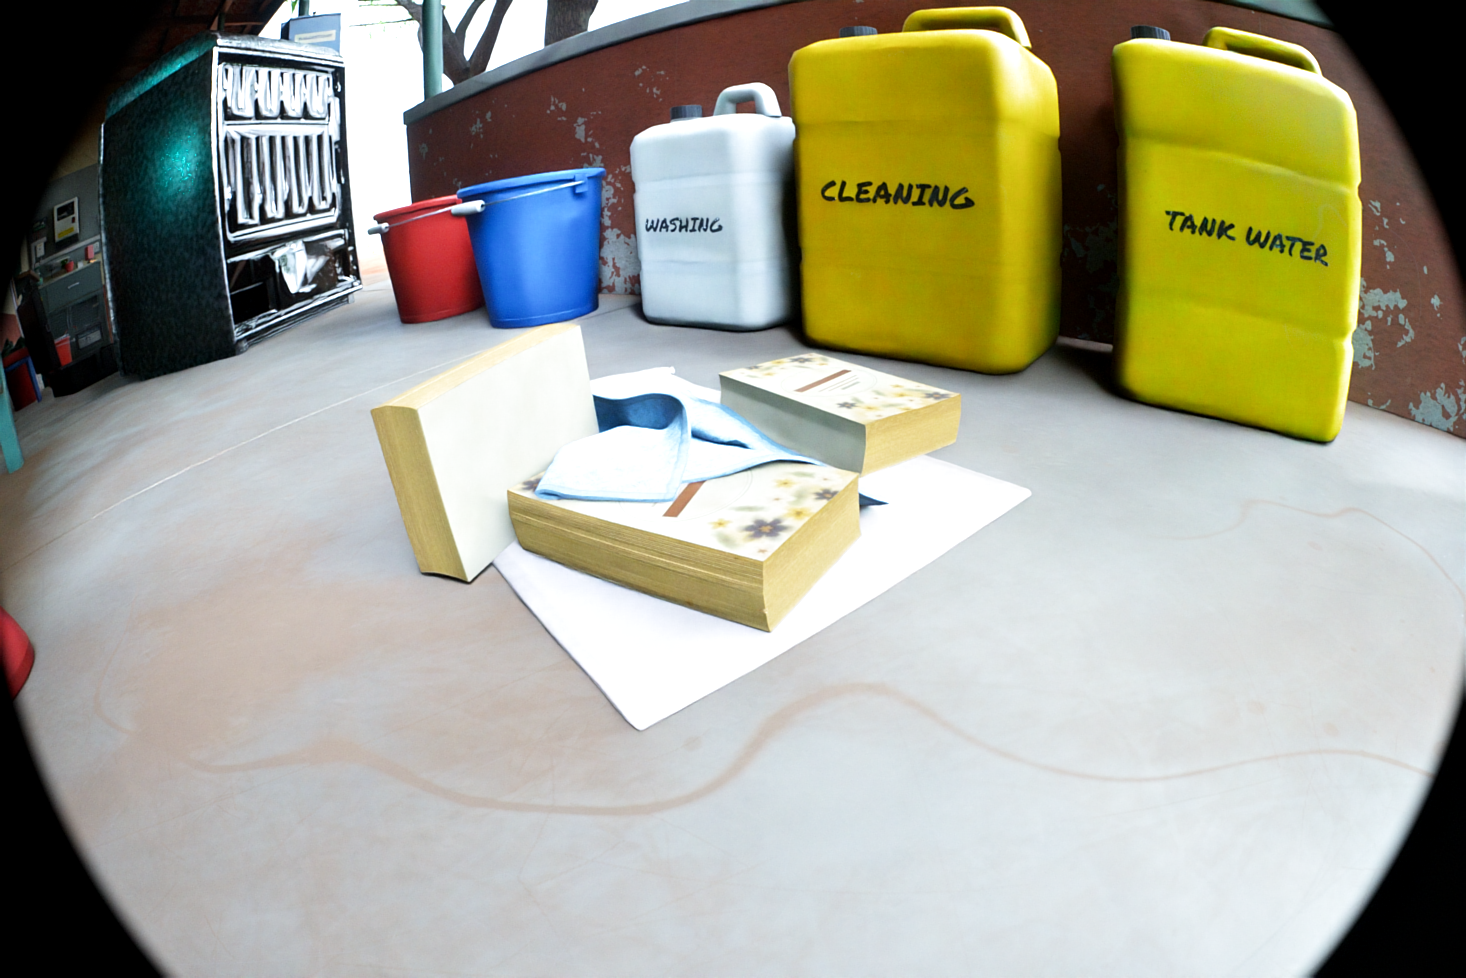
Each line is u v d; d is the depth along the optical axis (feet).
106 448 2.641
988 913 0.603
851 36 2.368
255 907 0.566
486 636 1.137
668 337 3.150
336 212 6.027
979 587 1.188
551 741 0.905
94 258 12.134
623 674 1.016
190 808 0.689
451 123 4.906
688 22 3.334
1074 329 2.881
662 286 3.279
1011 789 0.765
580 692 1.002
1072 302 2.837
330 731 0.896
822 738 0.892
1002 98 1.893
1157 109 1.577
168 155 3.741
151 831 0.621
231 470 2.028
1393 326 1.803
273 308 5.133
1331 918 0.414
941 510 1.427
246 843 0.660
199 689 0.950
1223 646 0.933
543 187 3.348
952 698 0.937
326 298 6.027
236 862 0.624
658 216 3.127
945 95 1.996
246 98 4.074
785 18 3.033
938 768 0.818
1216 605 1.037
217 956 0.473
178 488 1.916
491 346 3.349
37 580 1.284
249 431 2.463
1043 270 2.364
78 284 11.238
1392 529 1.146
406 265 4.196
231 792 0.741
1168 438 1.768
